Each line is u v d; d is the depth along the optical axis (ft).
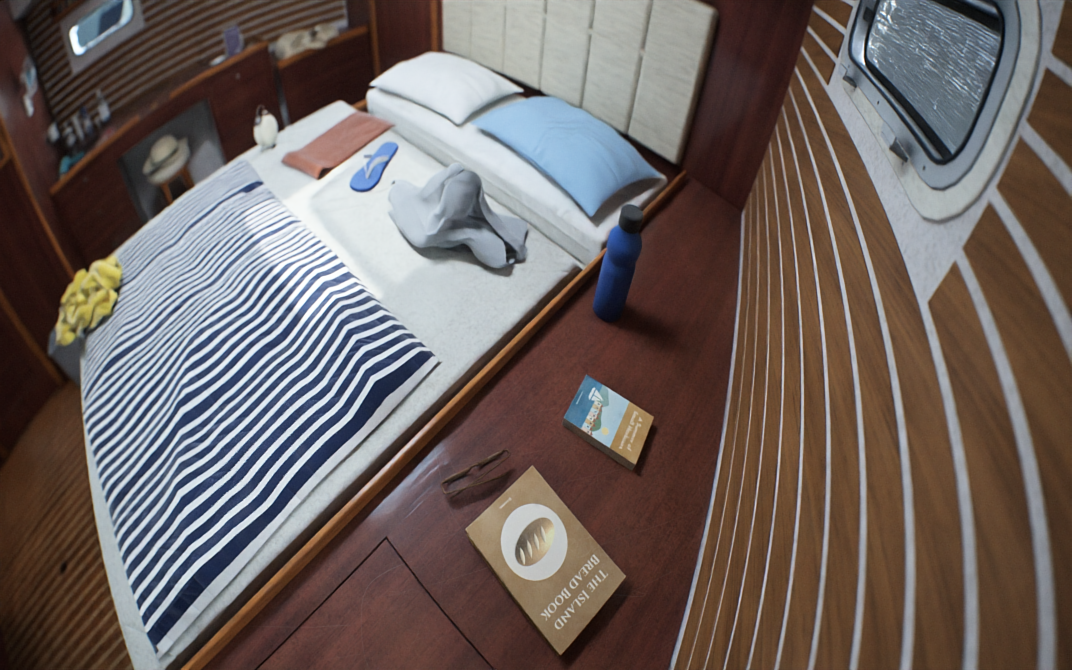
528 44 4.930
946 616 0.397
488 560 1.979
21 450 3.269
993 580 0.306
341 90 7.672
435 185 3.241
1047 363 0.288
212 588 1.671
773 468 1.593
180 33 5.402
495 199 4.559
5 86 1.812
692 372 2.863
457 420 2.531
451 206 3.072
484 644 1.817
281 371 2.452
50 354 3.472
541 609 1.854
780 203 2.683
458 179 3.033
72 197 3.952
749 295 2.961
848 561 0.829
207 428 2.127
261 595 1.688
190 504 1.790
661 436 2.558
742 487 1.878
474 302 3.084
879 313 1.068
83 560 2.895
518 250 3.298
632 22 3.824
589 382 2.662
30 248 2.986
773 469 1.589
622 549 2.140
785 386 1.759
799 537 1.157
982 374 0.497
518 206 4.309
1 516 2.469
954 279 0.658
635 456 2.381
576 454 2.459
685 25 3.440
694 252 3.646
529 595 1.892
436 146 4.809
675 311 3.192
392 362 2.528
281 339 2.633
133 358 2.281
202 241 3.146
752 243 3.311
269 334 2.610
